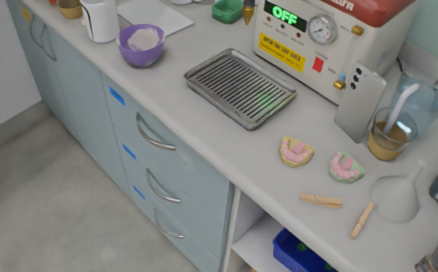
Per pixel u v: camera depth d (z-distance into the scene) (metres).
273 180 0.668
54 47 1.172
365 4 0.599
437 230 0.602
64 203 1.613
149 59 0.822
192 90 0.815
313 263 0.956
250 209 0.914
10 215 1.555
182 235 1.214
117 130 1.117
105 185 1.685
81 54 1.002
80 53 1.004
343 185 0.664
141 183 1.235
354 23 0.640
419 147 0.728
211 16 1.015
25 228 1.520
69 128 1.671
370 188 0.660
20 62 1.624
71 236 1.510
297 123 0.760
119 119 1.047
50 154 1.788
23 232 1.506
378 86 0.618
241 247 0.986
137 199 1.402
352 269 0.562
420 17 0.829
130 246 1.496
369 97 0.648
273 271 0.943
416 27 0.852
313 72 0.782
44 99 1.790
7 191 1.636
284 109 0.785
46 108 1.898
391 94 0.832
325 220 0.617
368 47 0.651
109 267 1.432
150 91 0.810
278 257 0.944
